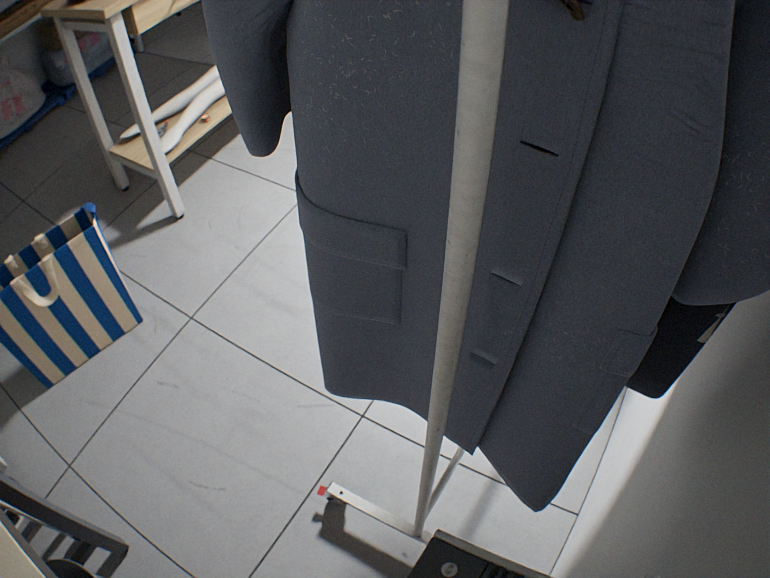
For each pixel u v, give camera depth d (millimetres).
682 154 274
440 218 432
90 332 1348
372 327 617
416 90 349
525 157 326
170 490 1152
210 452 1226
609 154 305
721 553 351
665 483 629
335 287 566
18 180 1995
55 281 1165
